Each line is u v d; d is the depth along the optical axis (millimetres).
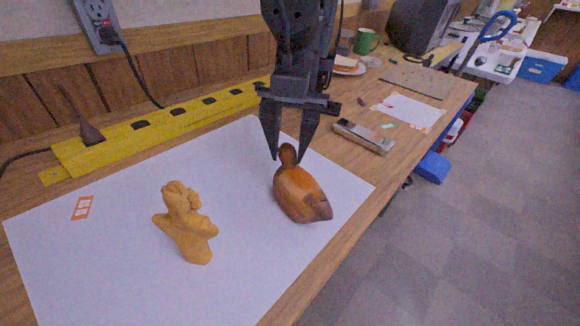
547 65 3664
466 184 1882
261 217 406
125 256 338
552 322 1188
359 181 492
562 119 2903
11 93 459
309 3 233
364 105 741
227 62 779
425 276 1299
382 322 1117
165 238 363
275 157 386
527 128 2657
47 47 461
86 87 538
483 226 1589
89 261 329
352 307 1152
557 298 1279
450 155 2150
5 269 315
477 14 1949
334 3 515
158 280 319
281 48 317
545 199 1836
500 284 1306
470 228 1567
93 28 464
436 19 1139
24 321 277
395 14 1271
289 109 690
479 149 2264
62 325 275
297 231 392
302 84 257
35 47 449
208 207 411
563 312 1228
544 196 1860
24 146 483
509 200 1793
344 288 1214
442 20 1186
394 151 585
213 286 319
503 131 2560
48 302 290
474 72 1681
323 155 548
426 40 1202
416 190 1782
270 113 325
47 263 322
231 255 353
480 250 1451
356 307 1154
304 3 234
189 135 558
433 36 1194
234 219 398
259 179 471
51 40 460
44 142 497
